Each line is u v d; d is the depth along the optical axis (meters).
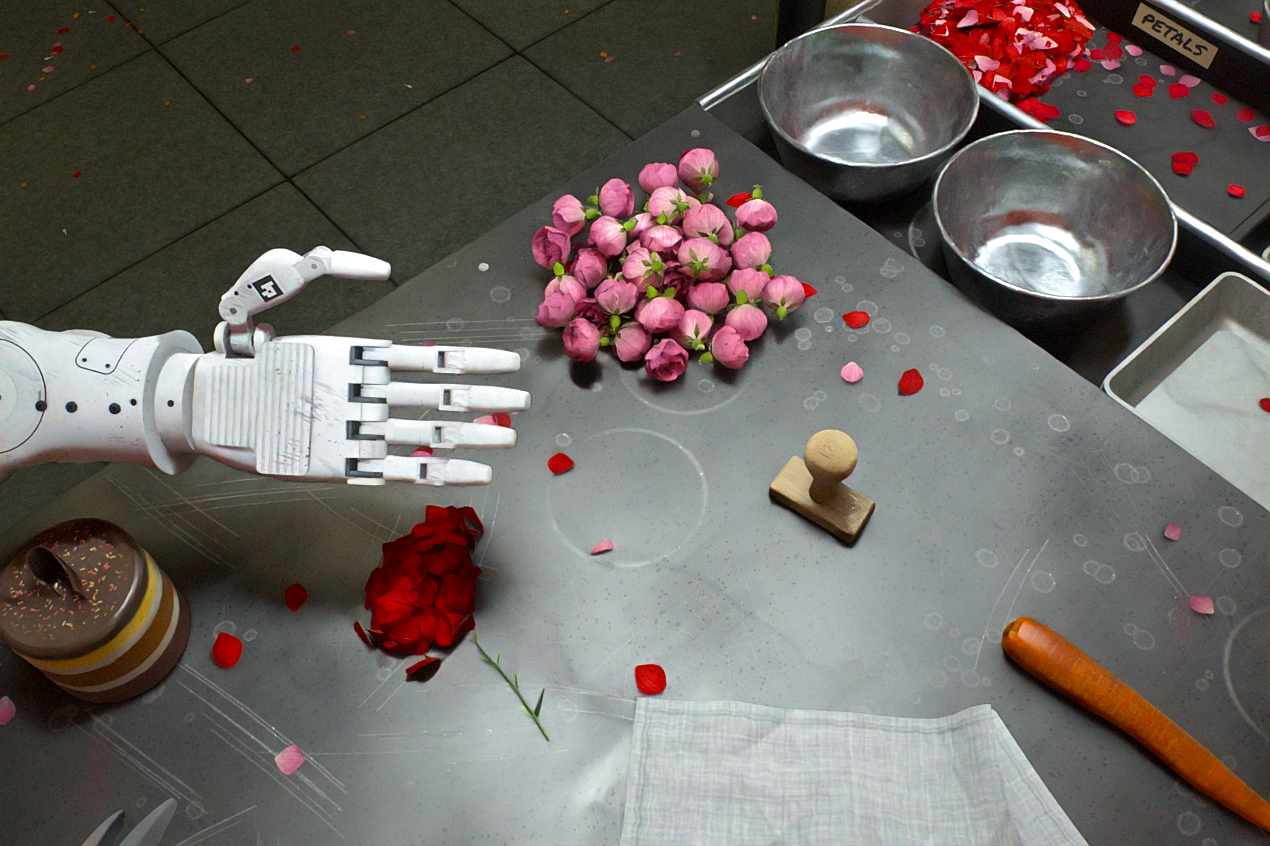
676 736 0.626
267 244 2.031
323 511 0.718
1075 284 0.885
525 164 2.136
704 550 0.696
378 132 2.197
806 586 0.680
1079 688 0.618
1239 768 0.611
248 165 2.151
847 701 0.639
